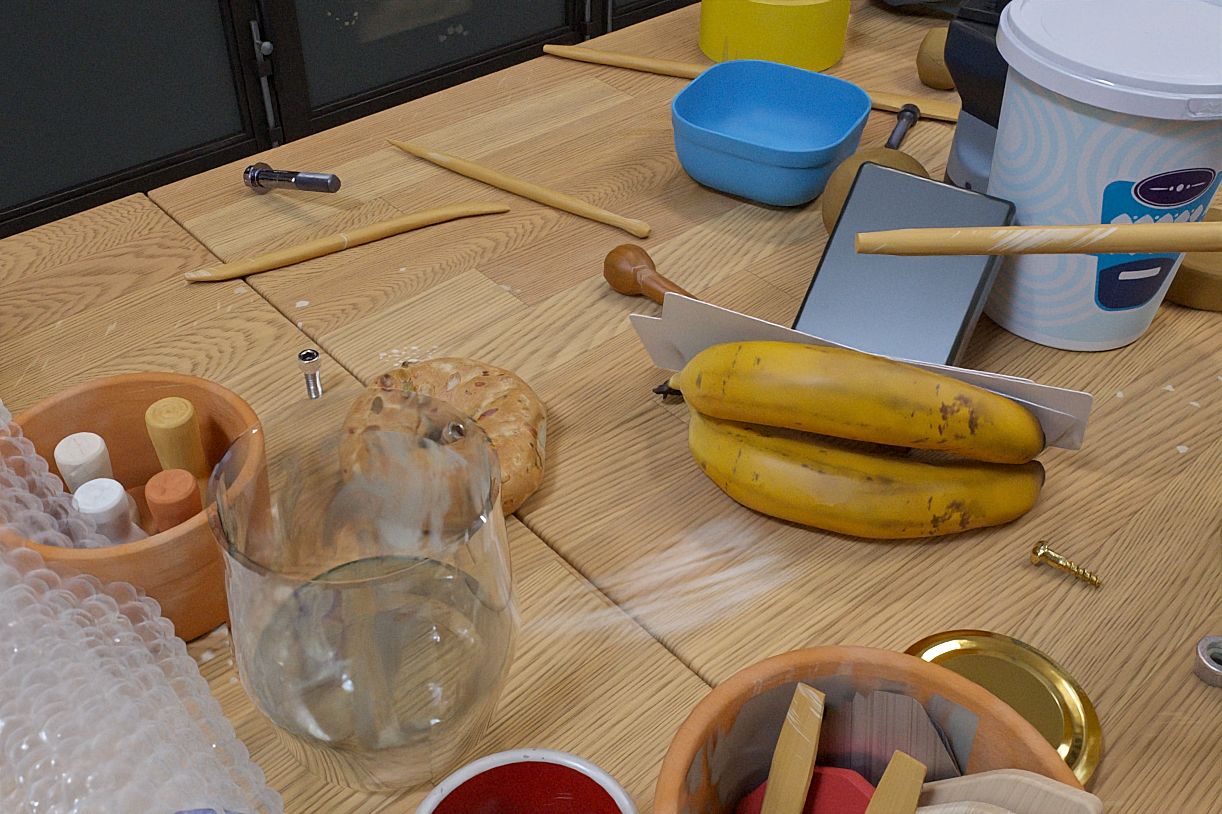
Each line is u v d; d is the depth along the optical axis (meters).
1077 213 0.510
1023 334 0.562
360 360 0.541
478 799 0.316
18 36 1.716
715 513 0.471
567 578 0.443
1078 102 0.481
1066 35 0.496
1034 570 0.452
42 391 0.518
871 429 0.425
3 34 1.701
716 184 0.647
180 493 0.398
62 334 0.550
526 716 0.396
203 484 0.439
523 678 0.407
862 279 0.527
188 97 1.942
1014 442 0.436
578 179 0.673
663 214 0.645
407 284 0.588
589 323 0.567
